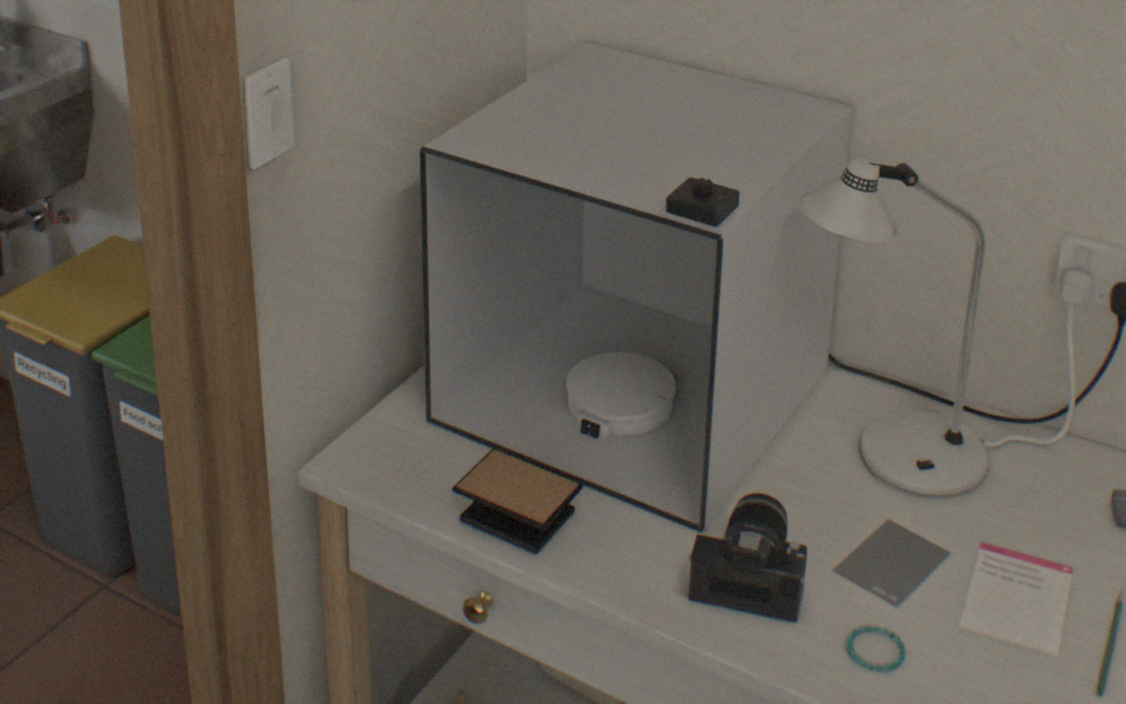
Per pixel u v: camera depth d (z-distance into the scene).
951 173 1.910
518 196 2.023
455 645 2.403
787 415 1.948
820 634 1.595
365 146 1.903
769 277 1.770
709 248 2.107
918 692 1.520
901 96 1.914
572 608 1.657
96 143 2.837
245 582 1.873
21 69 2.744
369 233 1.951
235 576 1.881
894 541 1.731
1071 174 1.824
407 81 1.957
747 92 1.957
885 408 1.976
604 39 2.134
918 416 1.927
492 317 2.027
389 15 1.891
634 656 1.660
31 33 2.816
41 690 2.452
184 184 1.694
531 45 2.208
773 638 1.590
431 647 2.332
